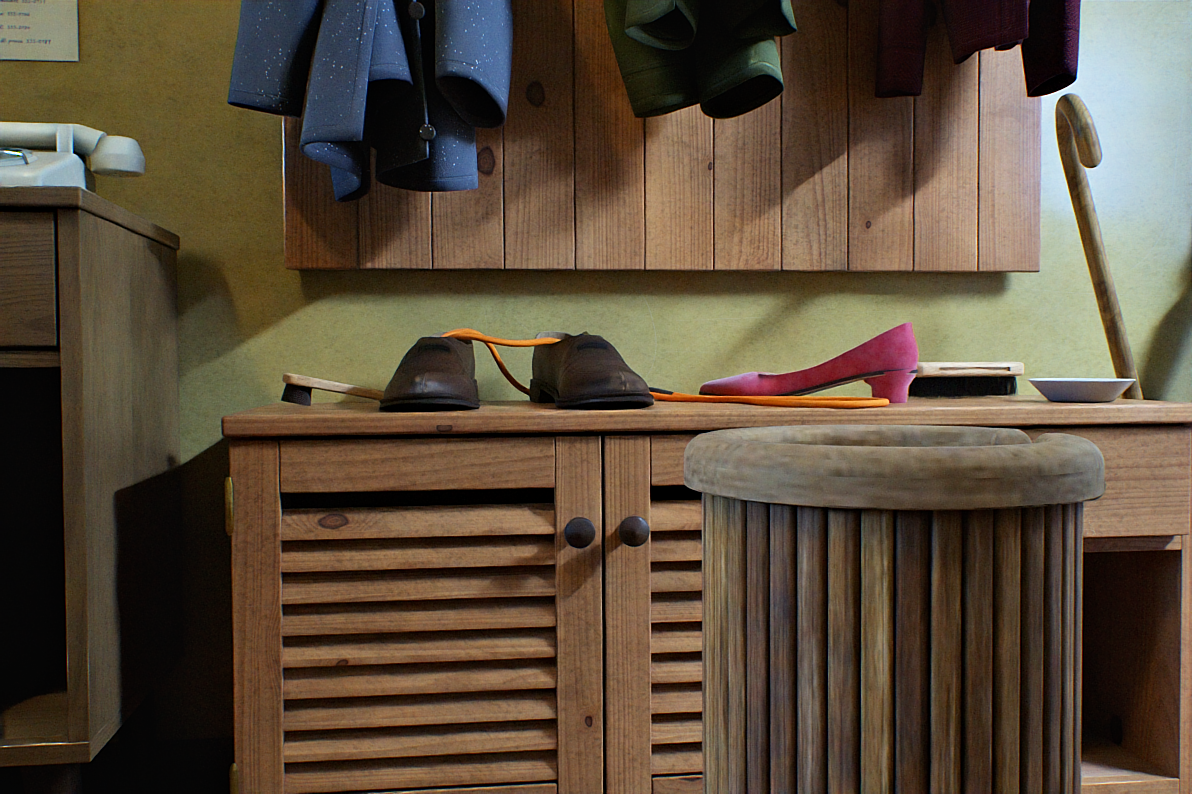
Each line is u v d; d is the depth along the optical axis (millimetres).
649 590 1118
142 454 1190
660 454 1116
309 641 1088
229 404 1393
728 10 1303
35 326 984
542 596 1120
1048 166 1521
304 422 1063
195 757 1389
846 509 625
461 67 1185
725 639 690
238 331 1392
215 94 1380
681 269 1429
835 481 615
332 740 1091
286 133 1361
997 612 622
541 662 1119
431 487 1088
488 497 1414
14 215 979
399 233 1382
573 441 1104
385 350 1416
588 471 1106
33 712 1087
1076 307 1533
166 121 1373
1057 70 1341
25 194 972
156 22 1368
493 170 1394
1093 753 1299
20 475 1340
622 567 1114
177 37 1372
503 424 1087
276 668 1074
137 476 1169
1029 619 629
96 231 1036
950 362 1363
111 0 1361
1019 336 1524
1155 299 1547
